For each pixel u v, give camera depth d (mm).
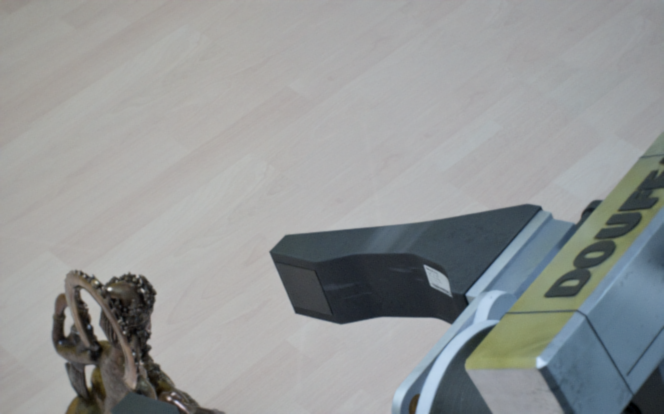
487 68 1026
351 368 878
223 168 980
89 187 975
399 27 1056
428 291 562
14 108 1022
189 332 899
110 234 949
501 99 1008
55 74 1041
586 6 1060
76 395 874
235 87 1026
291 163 980
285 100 1016
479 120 997
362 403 862
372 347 886
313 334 894
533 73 1022
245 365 882
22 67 1047
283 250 580
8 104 1025
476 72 1025
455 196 956
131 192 970
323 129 998
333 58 1039
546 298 411
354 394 866
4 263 938
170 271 928
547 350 391
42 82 1037
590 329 398
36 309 915
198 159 986
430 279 556
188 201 963
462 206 951
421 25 1056
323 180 970
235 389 872
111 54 1051
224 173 977
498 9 1063
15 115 1018
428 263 551
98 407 813
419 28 1054
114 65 1044
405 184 964
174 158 987
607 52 1031
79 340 772
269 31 1059
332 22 1062
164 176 978
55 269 933
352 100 1013
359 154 982
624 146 976
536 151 977
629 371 405
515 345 400
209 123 1006
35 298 920
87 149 996
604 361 400
